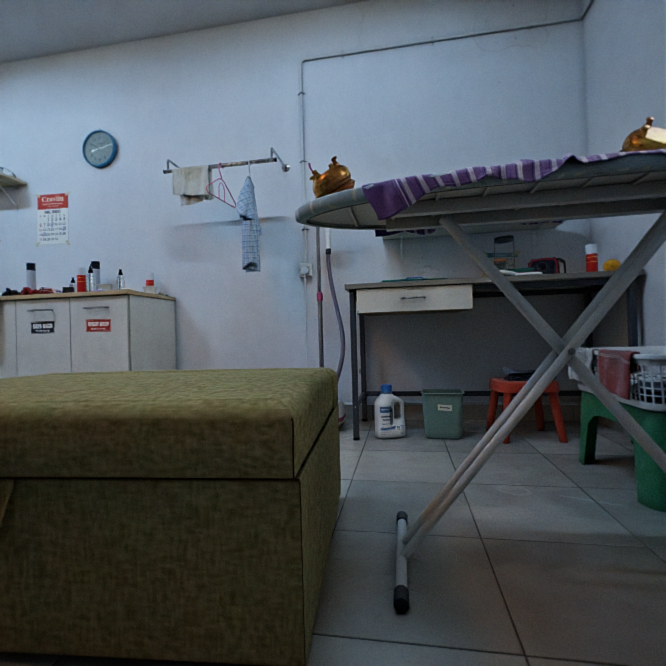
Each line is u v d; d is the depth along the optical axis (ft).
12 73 10.271
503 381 6.654
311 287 8.898
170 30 9.383
